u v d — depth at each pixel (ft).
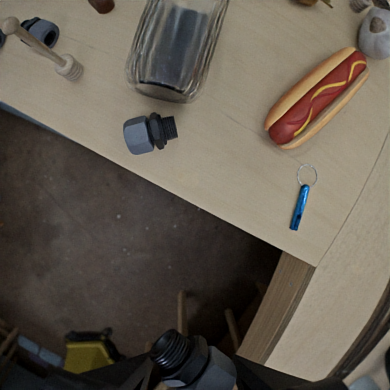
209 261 4.548
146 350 4.626
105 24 0.557
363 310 0.919
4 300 4.351
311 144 0.705
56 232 4.116
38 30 0.445
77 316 4.596
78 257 4.275
